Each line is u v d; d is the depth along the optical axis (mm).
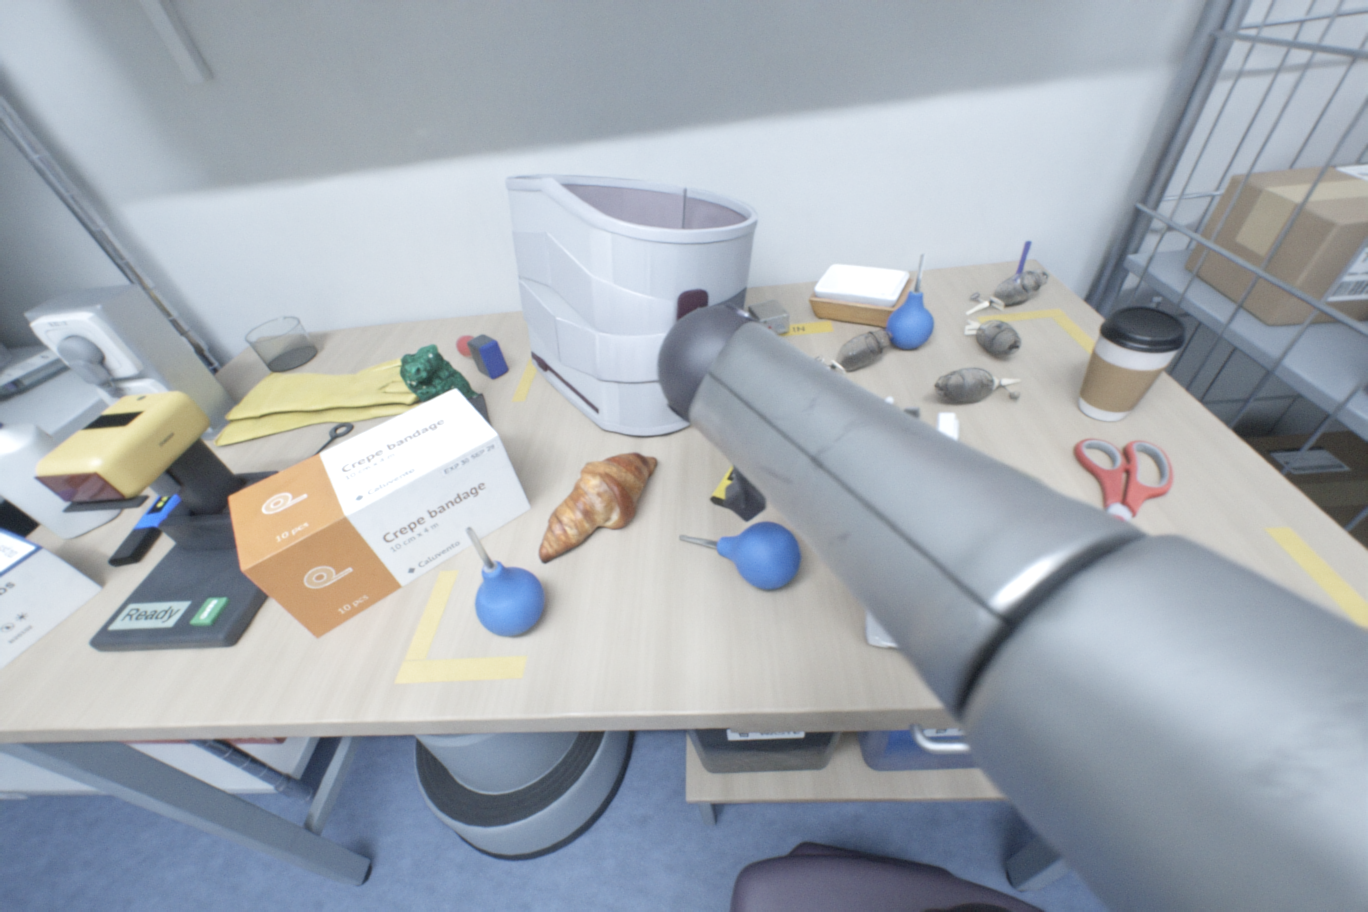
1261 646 103
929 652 152
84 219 801
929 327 676
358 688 447
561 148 774
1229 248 668
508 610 432
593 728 422
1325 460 934
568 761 1020
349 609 493
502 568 429
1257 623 107
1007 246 851
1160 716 104
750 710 397
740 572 453
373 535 474
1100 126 739
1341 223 544
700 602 468
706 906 978
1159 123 685
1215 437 536
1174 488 496
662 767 1157
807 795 882
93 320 630
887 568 168
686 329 319
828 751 834
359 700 439
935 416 607
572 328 621
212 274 917
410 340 900
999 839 999
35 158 747
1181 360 981
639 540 527
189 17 685
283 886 1079
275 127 766
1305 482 907
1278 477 492
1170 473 495
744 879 467
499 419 703
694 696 409
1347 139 742
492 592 430
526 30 685
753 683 411
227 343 1008
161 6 663
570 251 565
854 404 216
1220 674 102
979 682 143
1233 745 96
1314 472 918
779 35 682
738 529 522
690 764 937
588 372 625
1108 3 653
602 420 644
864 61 698
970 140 755
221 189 824
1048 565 134
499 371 774
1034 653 123
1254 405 1043
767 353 268
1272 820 89
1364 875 81
